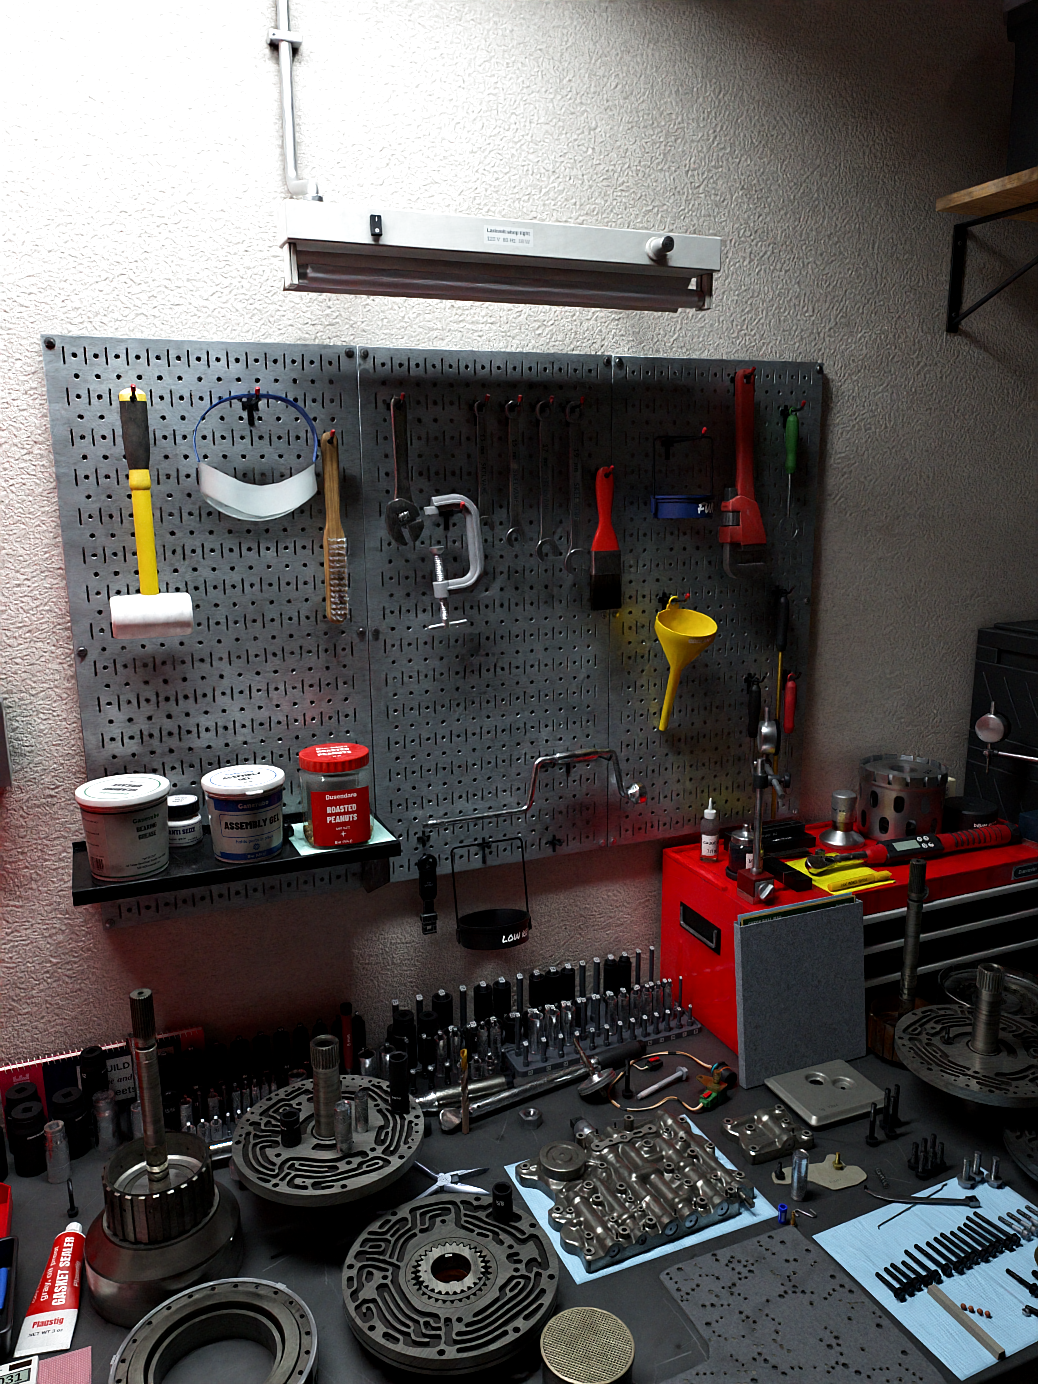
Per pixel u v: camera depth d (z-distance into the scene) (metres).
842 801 1.824
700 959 1.731
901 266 1.784
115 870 1.296
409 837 1.619
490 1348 1.045
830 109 1.670
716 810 1.841
